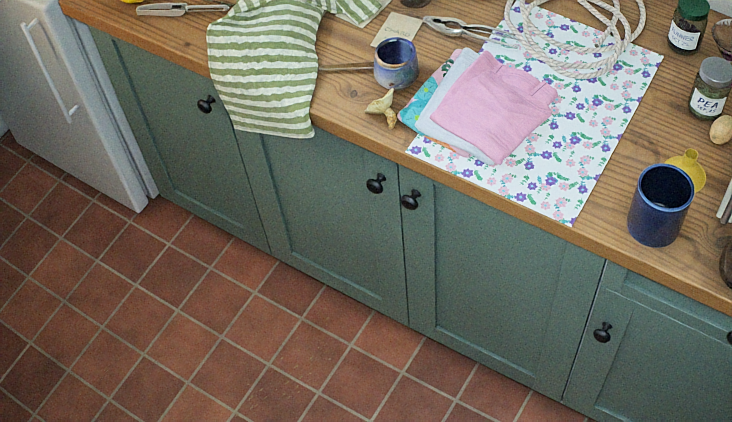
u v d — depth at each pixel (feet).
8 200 8.299
